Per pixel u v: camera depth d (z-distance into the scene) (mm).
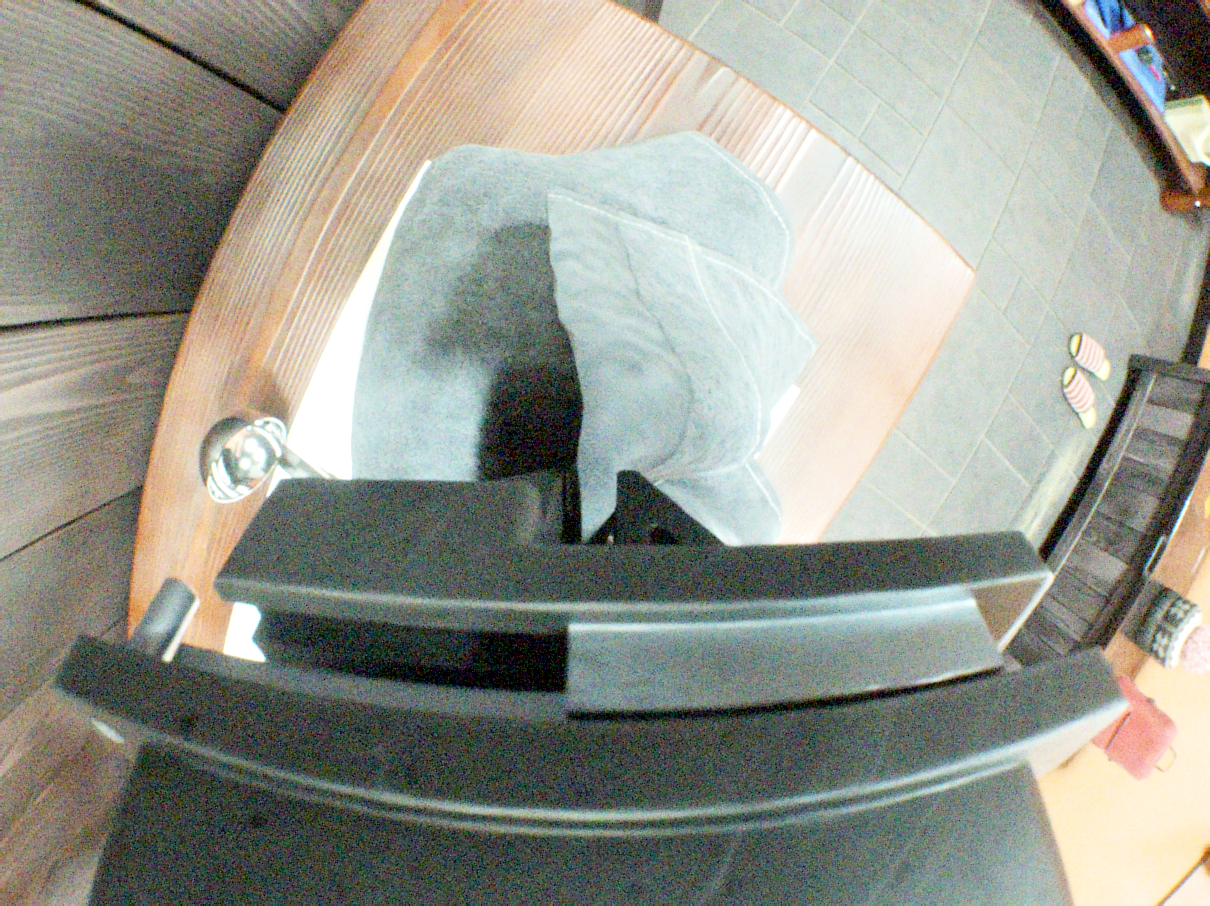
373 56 199
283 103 205
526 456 219
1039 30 849
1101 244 1028
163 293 205
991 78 917
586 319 109
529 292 172
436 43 200
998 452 1191
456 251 174
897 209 225
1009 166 985
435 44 200
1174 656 712
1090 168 966
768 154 219
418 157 216
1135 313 1081
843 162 219
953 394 1144
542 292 171
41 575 176
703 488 247
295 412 245
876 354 244
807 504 264
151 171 151
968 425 1166
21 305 114
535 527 51
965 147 979
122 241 157
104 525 230
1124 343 1107
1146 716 710
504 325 178
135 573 269
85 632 233
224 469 226
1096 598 977
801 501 263
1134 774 669
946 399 1147
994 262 1056
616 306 119
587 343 103
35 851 158
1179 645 704
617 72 207
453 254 175
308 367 240
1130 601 848
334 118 207
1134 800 698
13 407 128
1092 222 1012
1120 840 658
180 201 180
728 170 186
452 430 204
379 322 192
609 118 214
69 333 149
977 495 1217
